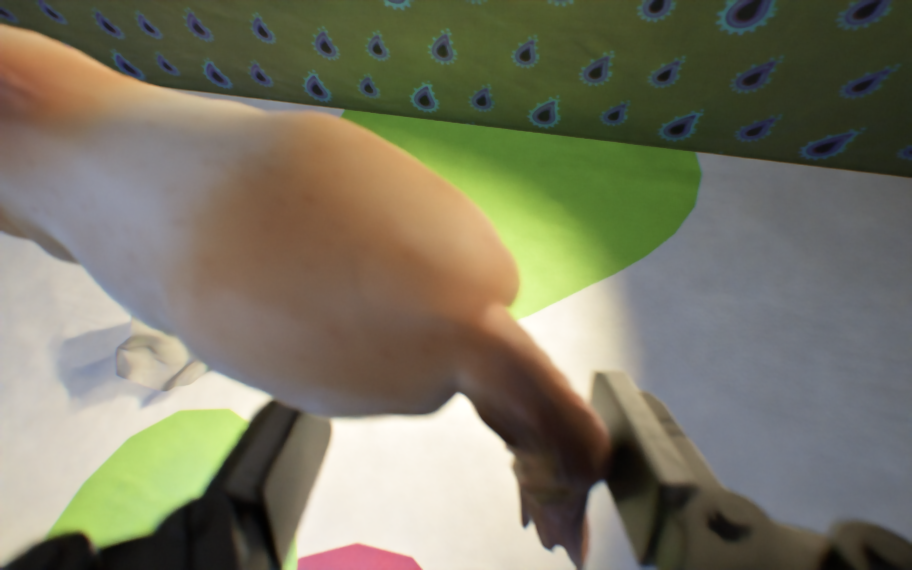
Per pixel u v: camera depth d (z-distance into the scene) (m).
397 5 0.413
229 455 0.085
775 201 0.487
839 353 0.434
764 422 0.425
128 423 0.504
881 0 0.312
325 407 0.066
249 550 0.071
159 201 0.064
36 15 0.554
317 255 0.059
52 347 0.546
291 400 0.065
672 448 0.080
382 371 0.064
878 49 0.347
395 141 0.573
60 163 0.070
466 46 0.441
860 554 0.059
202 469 0.478
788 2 0.328
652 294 0.474
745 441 0.422
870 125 0.421
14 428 0.520
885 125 0.417
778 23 0.346
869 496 0.397
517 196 0.528
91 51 0.604
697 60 0.395
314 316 0.059
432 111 0.558
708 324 0.458
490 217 0.524
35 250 0.593
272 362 0.060
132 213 0.066
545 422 0.071
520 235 0.513
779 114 0.433
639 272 0.483
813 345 0.439
